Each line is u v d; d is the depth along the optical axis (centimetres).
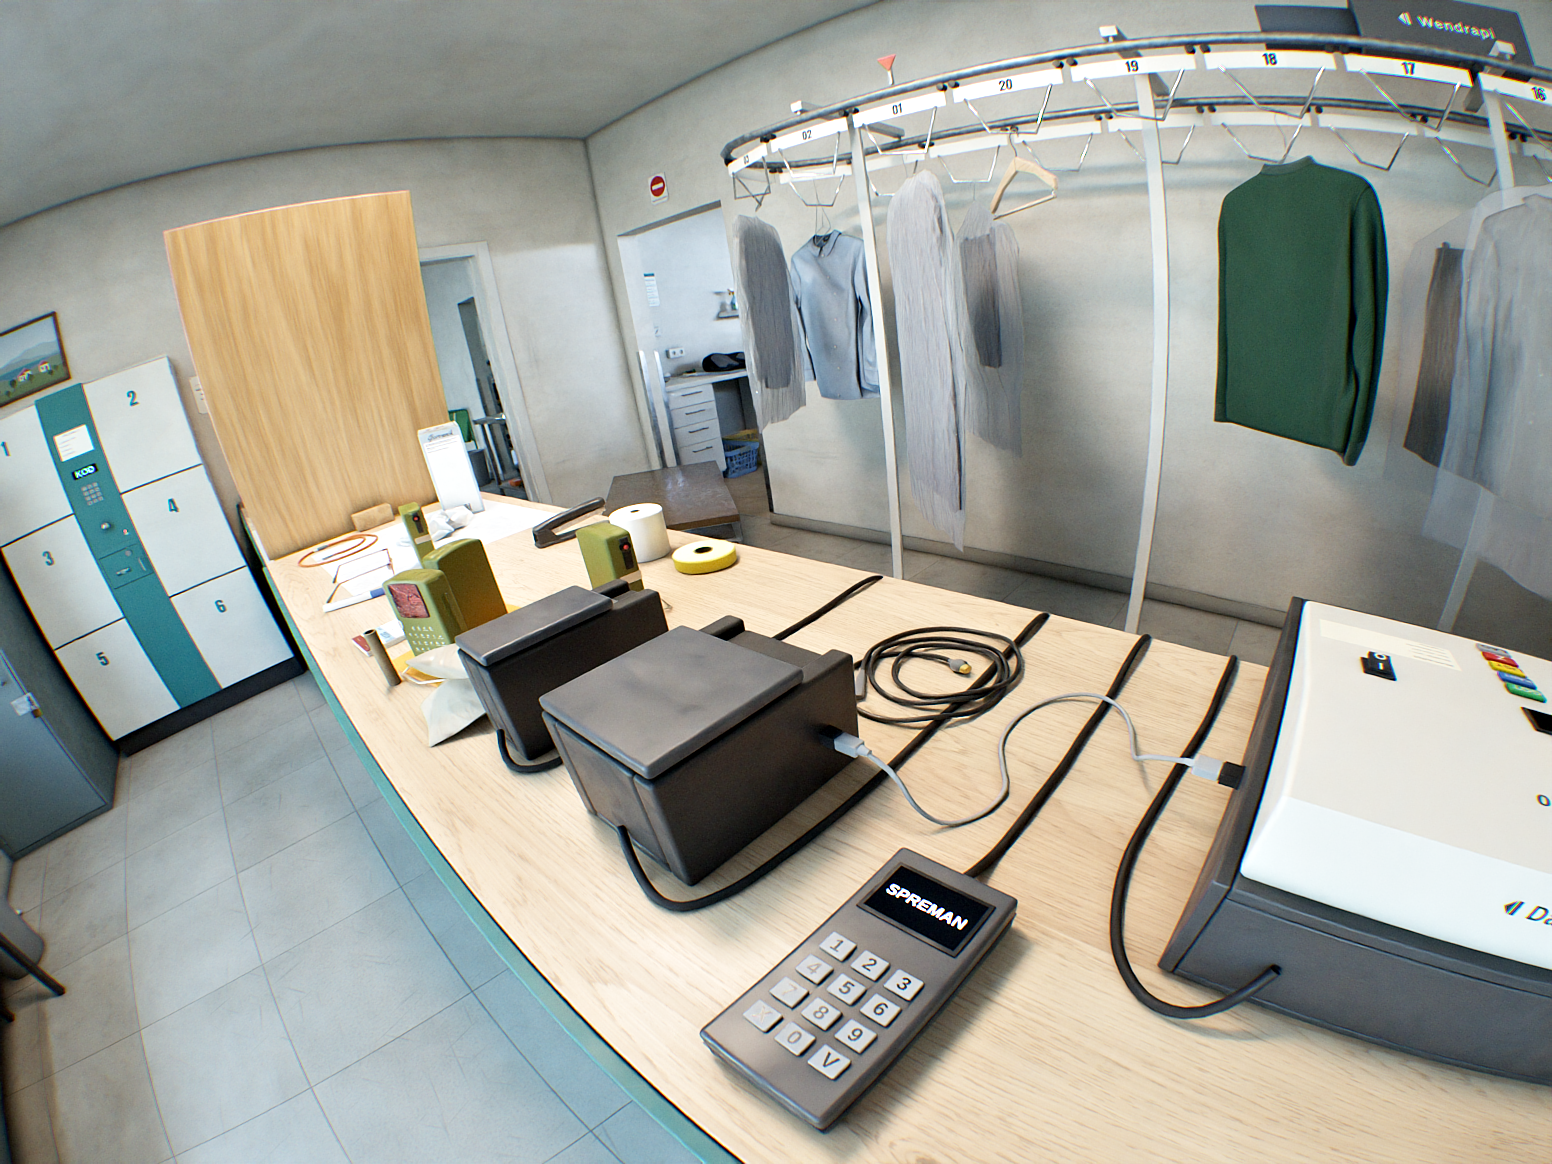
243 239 96.4
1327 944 19.7
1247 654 191.4
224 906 132.6
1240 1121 18.2
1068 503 245.7
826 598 76.4
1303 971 20.9
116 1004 93.6
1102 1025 25.6
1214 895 23.4
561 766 52.1
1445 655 28.9
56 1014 82.9
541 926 36.4
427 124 236.1
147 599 202.4
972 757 47.3
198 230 87.9
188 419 210.4
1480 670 26.4
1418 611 161.4
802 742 42.7
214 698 234.4
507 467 618.7
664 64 224.9
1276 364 108.5
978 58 169.4
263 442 121.7
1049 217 191.4
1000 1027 26.9
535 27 165.2
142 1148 57.4
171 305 202.0
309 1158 70.1
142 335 196.8
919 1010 25.9
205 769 195.8
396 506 155.0
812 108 150.0
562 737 40.6
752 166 199.1
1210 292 168.8
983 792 43.6
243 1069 86.6
